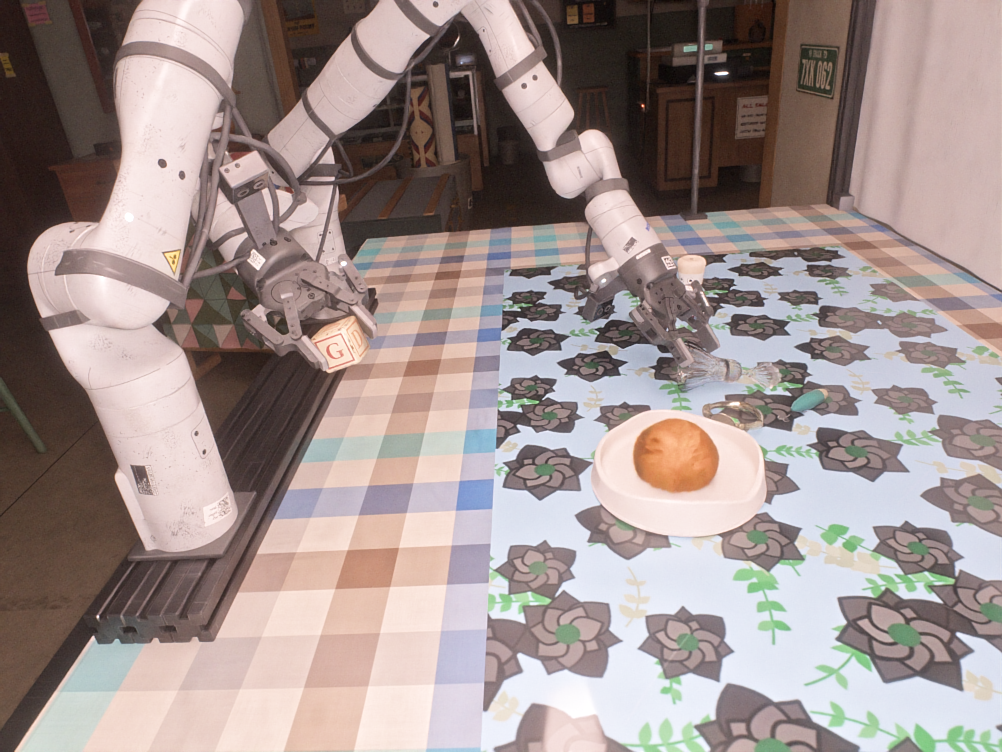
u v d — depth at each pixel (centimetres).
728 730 50.3
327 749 52.0
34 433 233.3
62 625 161.1
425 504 78.4
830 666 54.4
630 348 110.0
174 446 63.0
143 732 54.5
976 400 87.2
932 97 134.5
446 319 128.3
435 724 53.1
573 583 65.2
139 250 55.3
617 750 49.8
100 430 247.5
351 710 54.9
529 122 92.5
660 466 72.7
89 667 61.0
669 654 56.9
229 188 62.3
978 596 59.1
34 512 204.3
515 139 667.3
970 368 94.6
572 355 109.6
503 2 87.5
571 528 72.4
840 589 61.4
